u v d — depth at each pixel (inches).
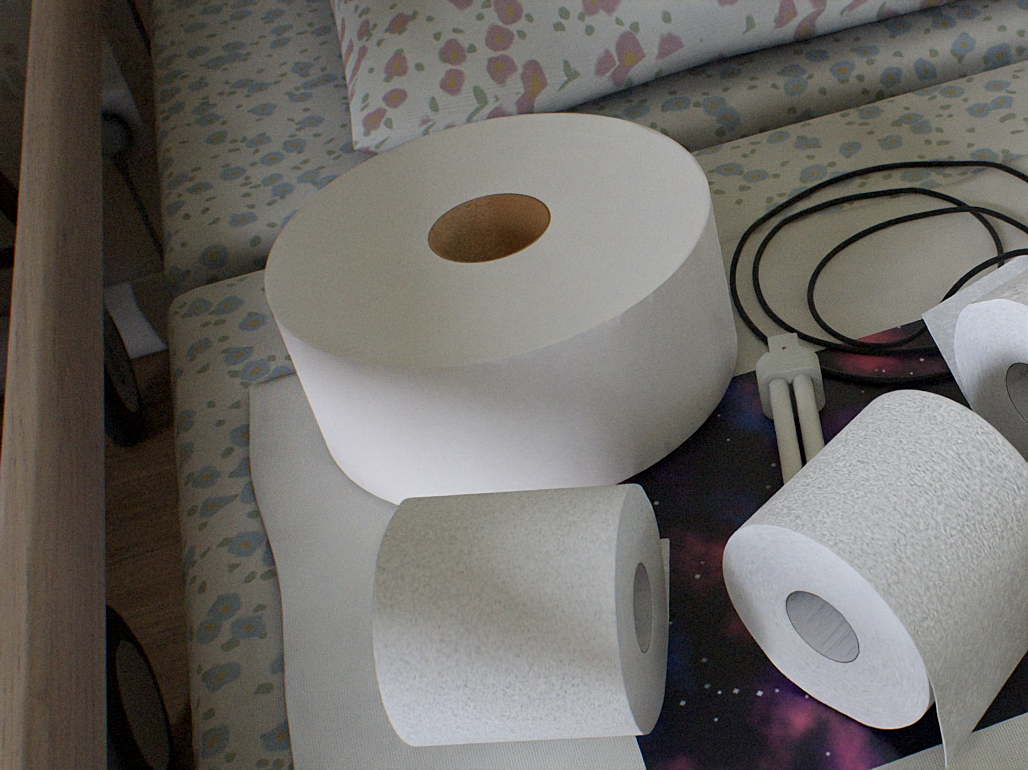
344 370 31.78
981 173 41.66
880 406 28.94
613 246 33.61
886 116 44.67
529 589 26.34
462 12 44.54
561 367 31.61
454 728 27.07
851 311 37.83
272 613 32.42
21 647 29.13
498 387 31.43
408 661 26.39
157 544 65.85
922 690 26.76
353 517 34.02
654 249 33.36
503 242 36.38
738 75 47.21
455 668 26.38
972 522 27.24
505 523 27.13
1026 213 40.12
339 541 33.48
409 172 36.73
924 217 40.30
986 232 39.70
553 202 35.14
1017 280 31.74
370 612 31.87
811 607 28.43
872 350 36.36
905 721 27.67
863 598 26.22
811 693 29.10
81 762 29.46
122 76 68.11
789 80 46.88
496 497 27.97
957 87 45.54
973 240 39.50
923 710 27.10
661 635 29.69
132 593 63.82
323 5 53.36
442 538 27.00
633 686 27.07
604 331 31.72
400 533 27.20
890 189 41.41
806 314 37.90
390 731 29.55
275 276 33.99
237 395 37.90
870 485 27.00
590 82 45.15
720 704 29.30
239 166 45.94
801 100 46.76
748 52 48.19
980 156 42.66
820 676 28.54
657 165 35.90
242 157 46.31
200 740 30.50
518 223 36.05
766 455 34.26
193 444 36.88
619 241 33.73
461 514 27.49
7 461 33.21
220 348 39.30
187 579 34.00
